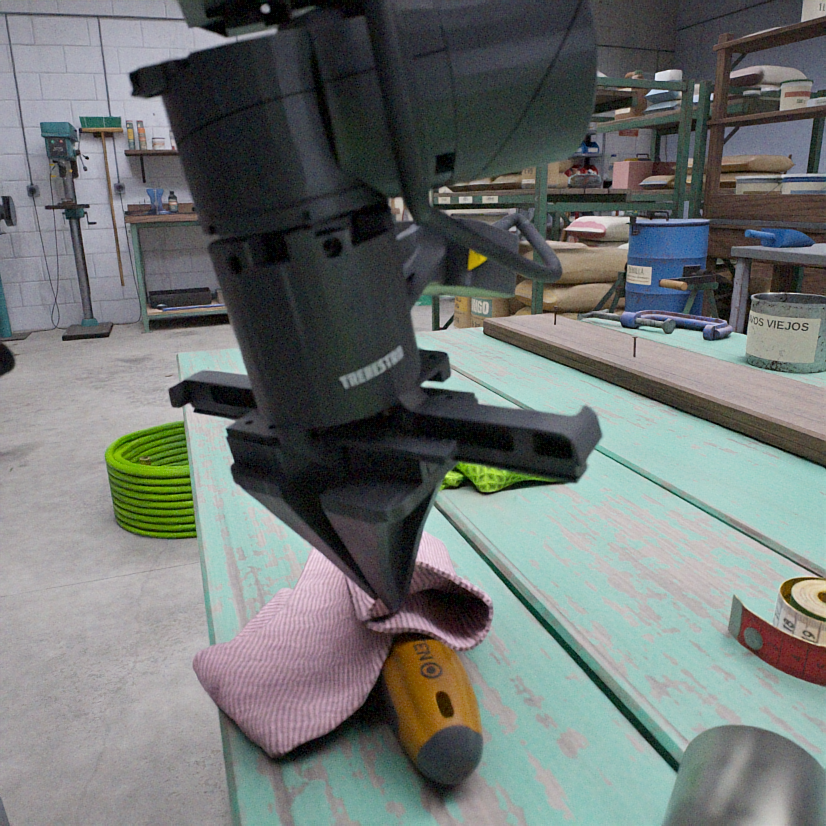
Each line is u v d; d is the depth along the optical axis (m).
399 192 0.193
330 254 0.187
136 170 5.474
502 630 0.316
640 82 2.909
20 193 5.238
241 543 0.402
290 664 0.278
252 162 0.168
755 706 0.263
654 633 0.310
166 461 2.377
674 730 0.253
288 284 0.183
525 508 0.440
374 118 0.168
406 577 0.263
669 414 0.623
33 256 5.400
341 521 0.214
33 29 4.952
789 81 2.672
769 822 0.164
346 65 0.161
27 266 5.404
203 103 0.164
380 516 0.199
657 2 6.582
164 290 5.721
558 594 0.344
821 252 1.940
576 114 0.182
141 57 5.249
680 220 2.639
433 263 0.241
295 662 0.279
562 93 0.177
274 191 0.171
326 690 0.259
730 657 0.292
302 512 0.232
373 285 0.192
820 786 0.180
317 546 0.247
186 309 5.355
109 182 5.365
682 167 3.097
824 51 5.257
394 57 0.147
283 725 0.244
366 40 0.161
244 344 0.202
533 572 0.364
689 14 6.542
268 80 0.160
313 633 0.294
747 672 0.283
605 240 4.045
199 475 0.504
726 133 6.323
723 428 0.582
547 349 0.839
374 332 0.196
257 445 0.229
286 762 0.242
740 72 3.291
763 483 0.469
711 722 0.256
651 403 0.657
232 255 0.187
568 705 0.267
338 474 0.246
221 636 0.315
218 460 0.533
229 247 0.183
